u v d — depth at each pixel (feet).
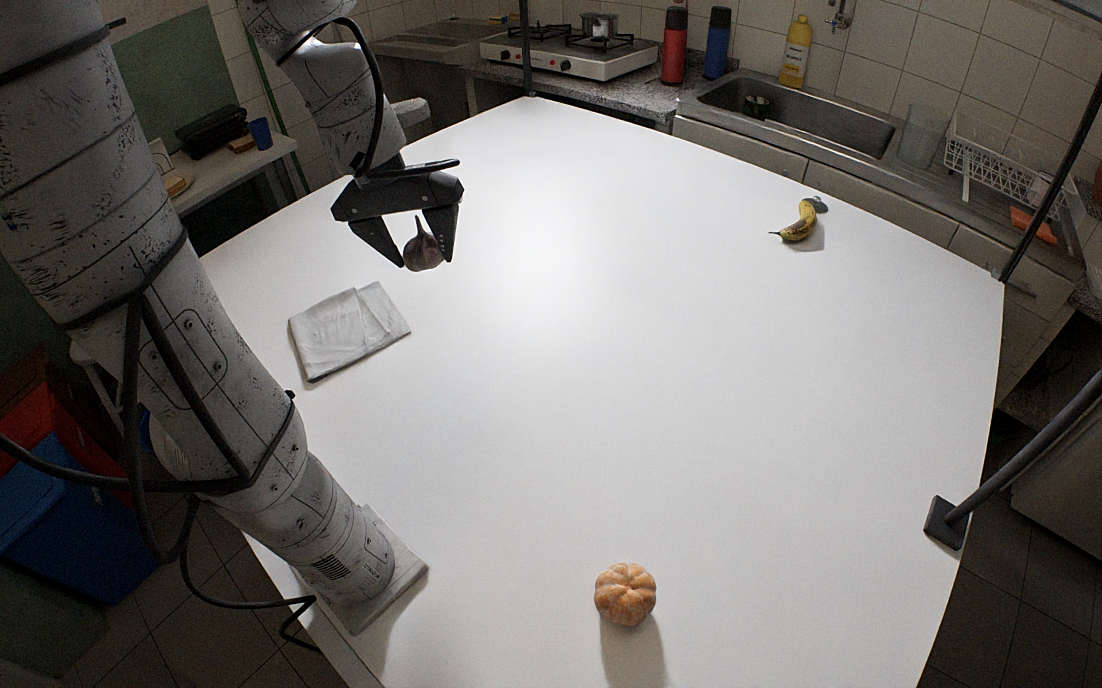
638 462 2.060
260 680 3.227
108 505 3.366
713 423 2.187
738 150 4.264
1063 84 3.017
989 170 3.569
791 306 2.718
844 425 2.151
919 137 4.120
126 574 3.460
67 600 2.897
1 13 0.271
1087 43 2.632
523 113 4.725
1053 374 4.004
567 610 1.636
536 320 2.652
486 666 1.491
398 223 3.349
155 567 3.762
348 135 1.287
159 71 4.408
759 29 4.811
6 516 2.399
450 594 1.670
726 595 1.653
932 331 2.573
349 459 2.060
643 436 2.149
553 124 4.500
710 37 4.840
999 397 3.825
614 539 1.825
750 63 5.146
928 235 3.519
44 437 3.040
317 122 1.272
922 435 2.086
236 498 0.881
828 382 2.332
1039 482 3.648
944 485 1.891
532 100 4.996
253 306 2.780
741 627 1.566
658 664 1.493
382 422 2.201
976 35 3.366
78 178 0.450
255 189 6.097
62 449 2.959
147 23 3.966
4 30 0.284
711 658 1.496
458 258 3.042
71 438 3.430
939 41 3.654
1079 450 3.174
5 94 0.320
